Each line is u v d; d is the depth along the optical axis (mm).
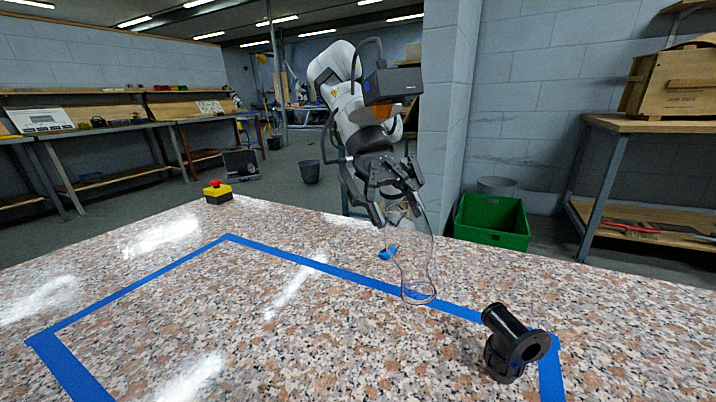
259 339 407
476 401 313
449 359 363
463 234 1603
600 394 314
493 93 2179
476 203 2079
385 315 440
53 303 503
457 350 375
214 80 4561
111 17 6659
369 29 9180
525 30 1946
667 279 1527
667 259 1696
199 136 4458
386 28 8973
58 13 6202
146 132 3723
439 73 1210
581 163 2089
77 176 3181
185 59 4094
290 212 851
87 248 693
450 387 329
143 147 3752
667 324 400
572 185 2110
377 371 352
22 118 2678
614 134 1484
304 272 558
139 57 3569
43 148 2907
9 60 2626
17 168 2739
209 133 4610
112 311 477
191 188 3532
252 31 8697
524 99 2101
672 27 1635
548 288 482
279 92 5932
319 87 461
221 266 591
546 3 1844
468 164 2473
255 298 491
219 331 425
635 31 1709
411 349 380
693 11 1577
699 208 1881
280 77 5834
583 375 336
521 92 2093
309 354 380
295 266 579
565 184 2188
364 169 399
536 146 2181
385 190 876
